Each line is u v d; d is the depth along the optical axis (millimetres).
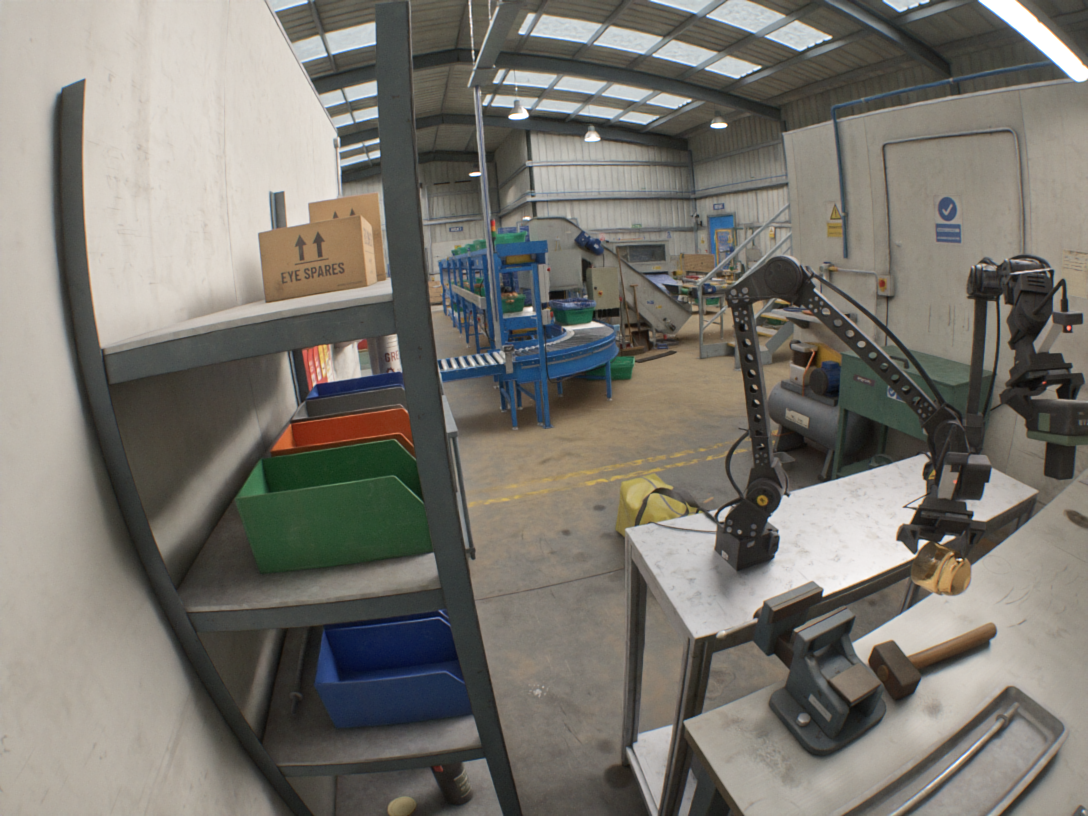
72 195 340
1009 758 352
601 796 1223
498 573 2506
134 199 505
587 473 3598
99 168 409
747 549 890
